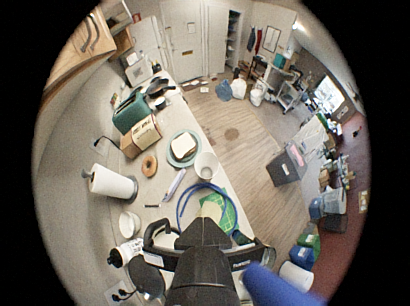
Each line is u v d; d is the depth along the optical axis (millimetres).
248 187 1259
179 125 513
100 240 165
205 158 361
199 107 1822
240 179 1305
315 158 1299
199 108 1811
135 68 642
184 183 406
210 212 195
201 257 56
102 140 346
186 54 1569
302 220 943
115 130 483
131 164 454
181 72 1952
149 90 659
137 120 437
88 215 155
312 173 1192
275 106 1861
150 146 481
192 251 65
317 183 1093
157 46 751
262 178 1284
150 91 671
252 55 1732
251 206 1169
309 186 1117
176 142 434
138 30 402
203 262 51
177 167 431
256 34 1090
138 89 779
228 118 1686
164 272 139
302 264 462
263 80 1605
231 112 1741
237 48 1750
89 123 237
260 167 1342
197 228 125
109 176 244
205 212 198
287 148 816
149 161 420
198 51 1602
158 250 74
